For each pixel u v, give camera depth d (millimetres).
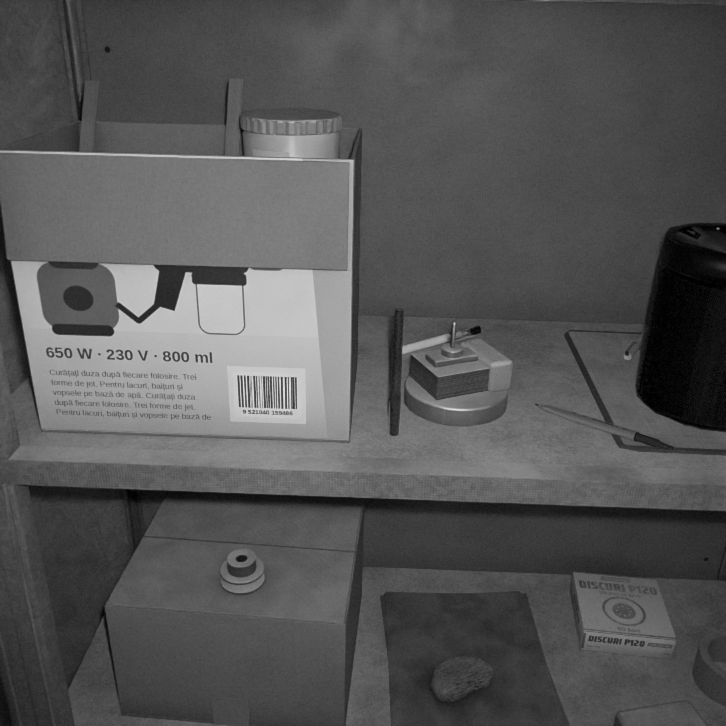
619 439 795
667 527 1254
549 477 733
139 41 970
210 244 689
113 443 775
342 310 724
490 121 996
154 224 686
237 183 673
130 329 740
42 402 777
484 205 1042
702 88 970
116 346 748
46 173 675
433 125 1001
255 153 755
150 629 954
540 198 1036
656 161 1010
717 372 782
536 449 781
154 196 678
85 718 1019
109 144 859
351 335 740
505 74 971
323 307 723
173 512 1116
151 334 741
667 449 779
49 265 715
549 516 1252
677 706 1020
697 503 735
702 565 1283
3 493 759
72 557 1360
